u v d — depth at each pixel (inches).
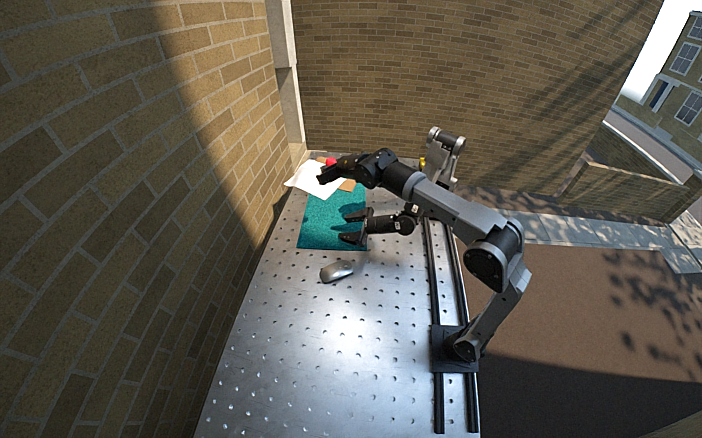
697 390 21.06
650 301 42.62
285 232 32.86
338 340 22.15
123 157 15.43
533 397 33.69
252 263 42.32
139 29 13.79
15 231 7.35
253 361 20.19
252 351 20.94
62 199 10.51
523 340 43.02
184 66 20.29
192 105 22.91
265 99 40.44
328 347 21.61
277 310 24.45
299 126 101.45
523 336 43.70
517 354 40.95
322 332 22.76
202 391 25.72
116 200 15.17
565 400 31.58
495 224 10.97
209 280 29.25
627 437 21.84
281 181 53.68
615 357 34.92
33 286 8.26
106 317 13.76
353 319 23.83
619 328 39.74
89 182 12.56
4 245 6.66
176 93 20.17
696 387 21.66
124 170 15.70
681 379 24.85
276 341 21.89
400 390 18.37
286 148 54.41
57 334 9.38
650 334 35.95
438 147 21.05
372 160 15.80
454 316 23.54
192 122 23.47
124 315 15.64
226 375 18.89
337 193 38.74
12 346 6.21
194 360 24.98
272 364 20.12
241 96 32.58
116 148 14.61
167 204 21.29
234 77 29.80
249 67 33.06
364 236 26.21
